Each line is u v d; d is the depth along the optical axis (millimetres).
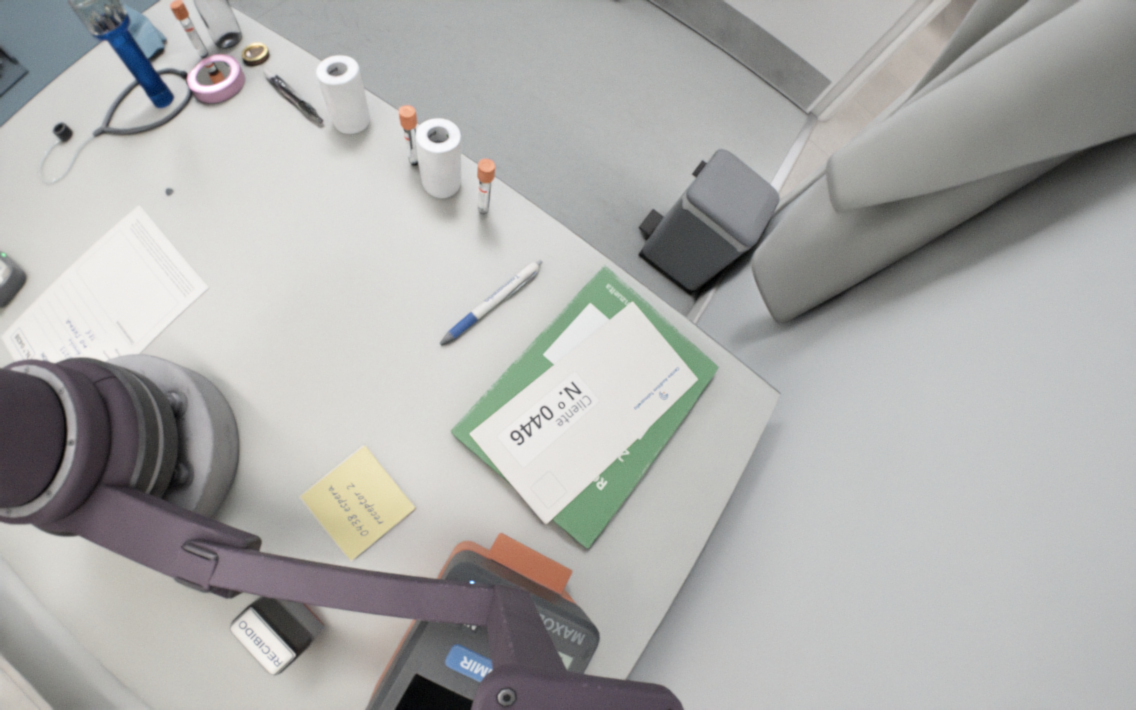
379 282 418
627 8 1676
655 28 1680
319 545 354
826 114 1734
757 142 1636
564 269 464
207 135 410
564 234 474
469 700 261
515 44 1486
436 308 425
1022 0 253
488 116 1381
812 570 330
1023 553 188
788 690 270
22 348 319
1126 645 116
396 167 450
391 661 314
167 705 288
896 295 456
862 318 496
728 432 463
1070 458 190
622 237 1380
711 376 454
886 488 315
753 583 383
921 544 255
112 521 219
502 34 1486
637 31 1648
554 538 399
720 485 447
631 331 444
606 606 395
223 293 381
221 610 321
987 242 354
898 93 2053
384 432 388
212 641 313
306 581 225
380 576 237
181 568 209
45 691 218
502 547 347
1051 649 146
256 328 382
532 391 408
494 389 401
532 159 1377
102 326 345
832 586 301
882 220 443
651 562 414
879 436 357
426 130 384
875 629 245
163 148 396
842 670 245
